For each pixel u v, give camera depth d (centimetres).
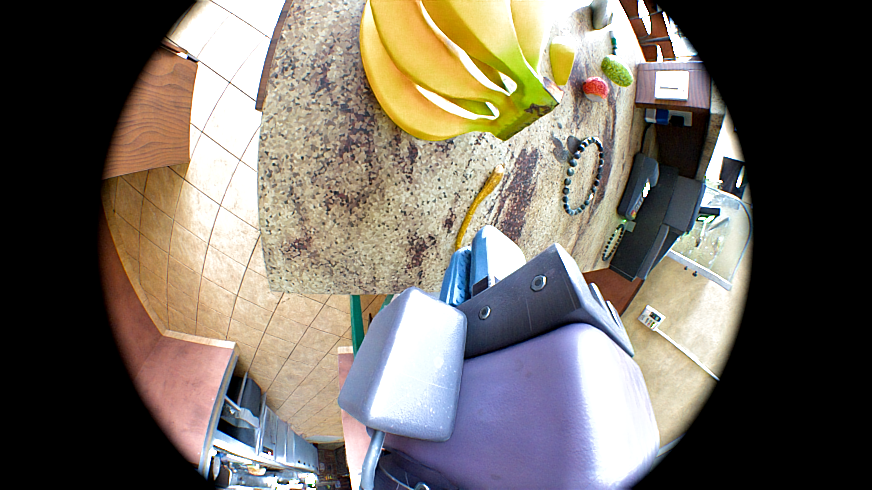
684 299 67.4
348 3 7.3
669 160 40.3
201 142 54.4
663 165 31.0
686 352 53.7
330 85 10.1
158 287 62.6
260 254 91.6
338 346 145.1
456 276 9.4
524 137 17.2
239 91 53.6
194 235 68.9
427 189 16.2
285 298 109.0
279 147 10.7
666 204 31.4
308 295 114.6
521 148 17.7
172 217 58.3
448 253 20.1
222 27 32.1
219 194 69.2
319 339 134.5
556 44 12.3
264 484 79.5
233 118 58.1
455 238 19.6
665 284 84.9
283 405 165.6
